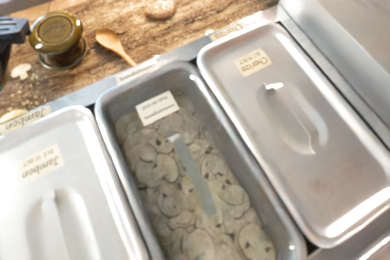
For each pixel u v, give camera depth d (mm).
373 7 618
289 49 641
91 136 528
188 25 947
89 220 468
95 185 493
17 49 881
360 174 516
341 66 623
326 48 642
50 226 441
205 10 980
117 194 480
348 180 511
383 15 607
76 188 490
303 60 623
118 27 934
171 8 967
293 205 480
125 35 919
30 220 466
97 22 941
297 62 627
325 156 530
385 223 491
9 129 548
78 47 853
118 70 856
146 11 958
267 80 604
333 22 603
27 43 893
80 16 951
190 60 621
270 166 510
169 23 948
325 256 464
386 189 503
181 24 948
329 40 627
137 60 875
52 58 830
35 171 501
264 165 511
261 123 557
